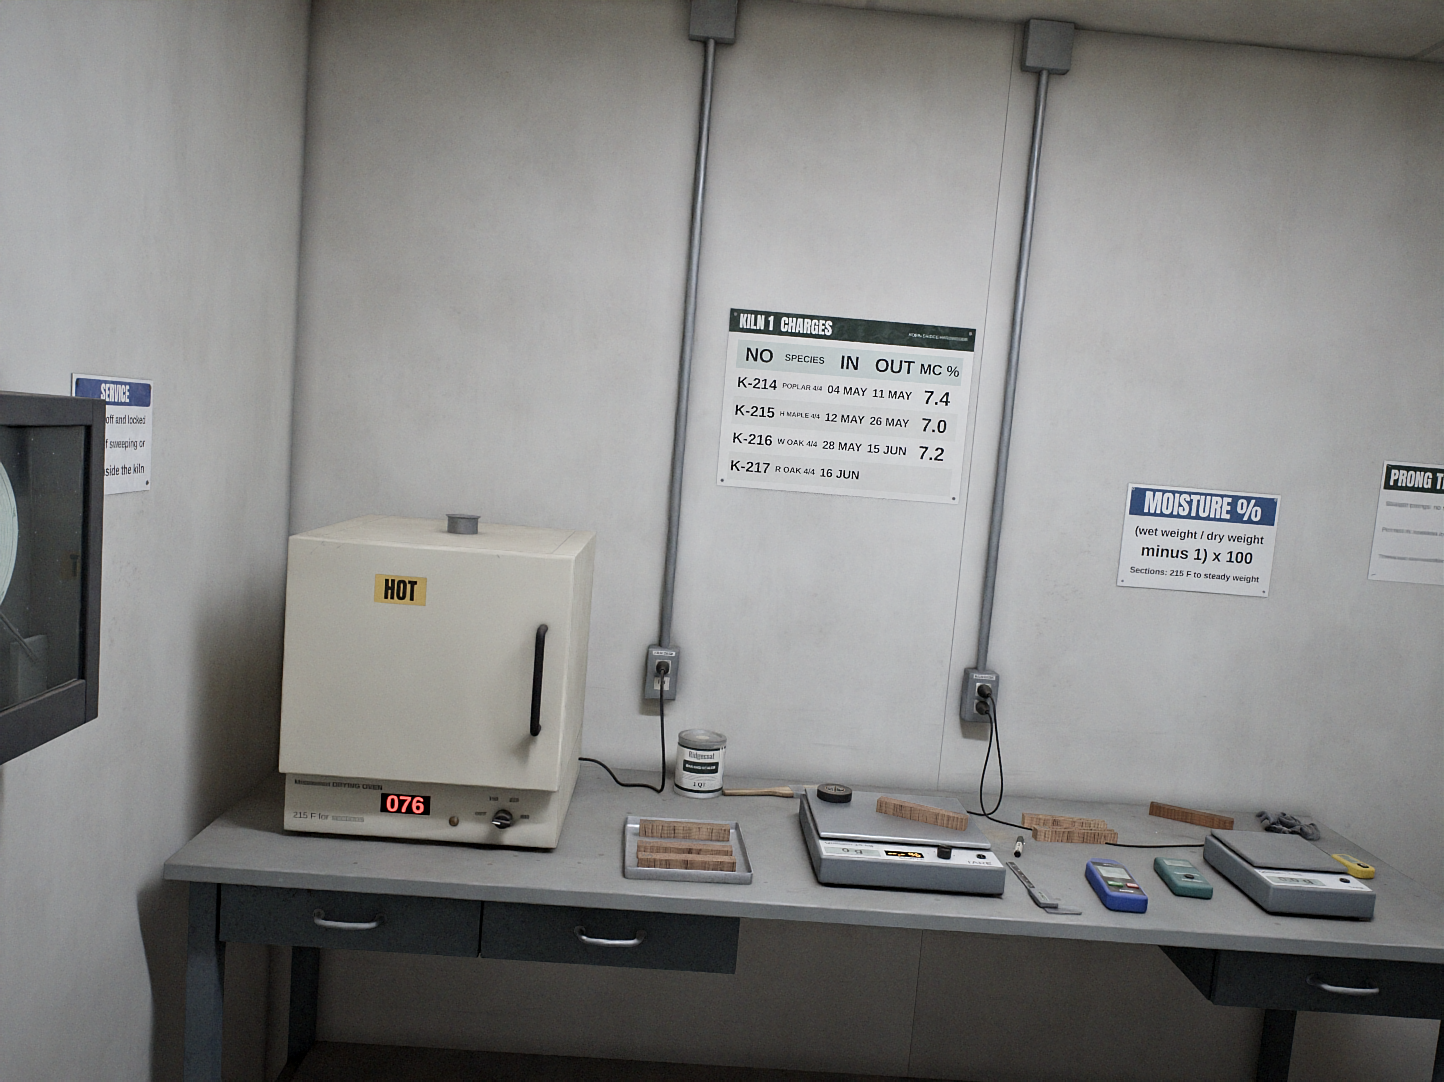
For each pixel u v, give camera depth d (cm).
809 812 229.3
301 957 263.3
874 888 208.3
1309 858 221.6
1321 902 209.9
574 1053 275.9
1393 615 269.9
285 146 240.5
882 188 256.5
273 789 235.0
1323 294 261.5
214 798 229.3
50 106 153.6
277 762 265.6
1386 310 262.3
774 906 198.3
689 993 275.1
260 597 246.3
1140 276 260.0
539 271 256.4
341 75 250.9
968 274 259.0
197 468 209.1
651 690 262.2
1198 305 261.0
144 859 199.7
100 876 184.2
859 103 254.4
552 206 255.0
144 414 186.5
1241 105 256.6
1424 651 271.0
